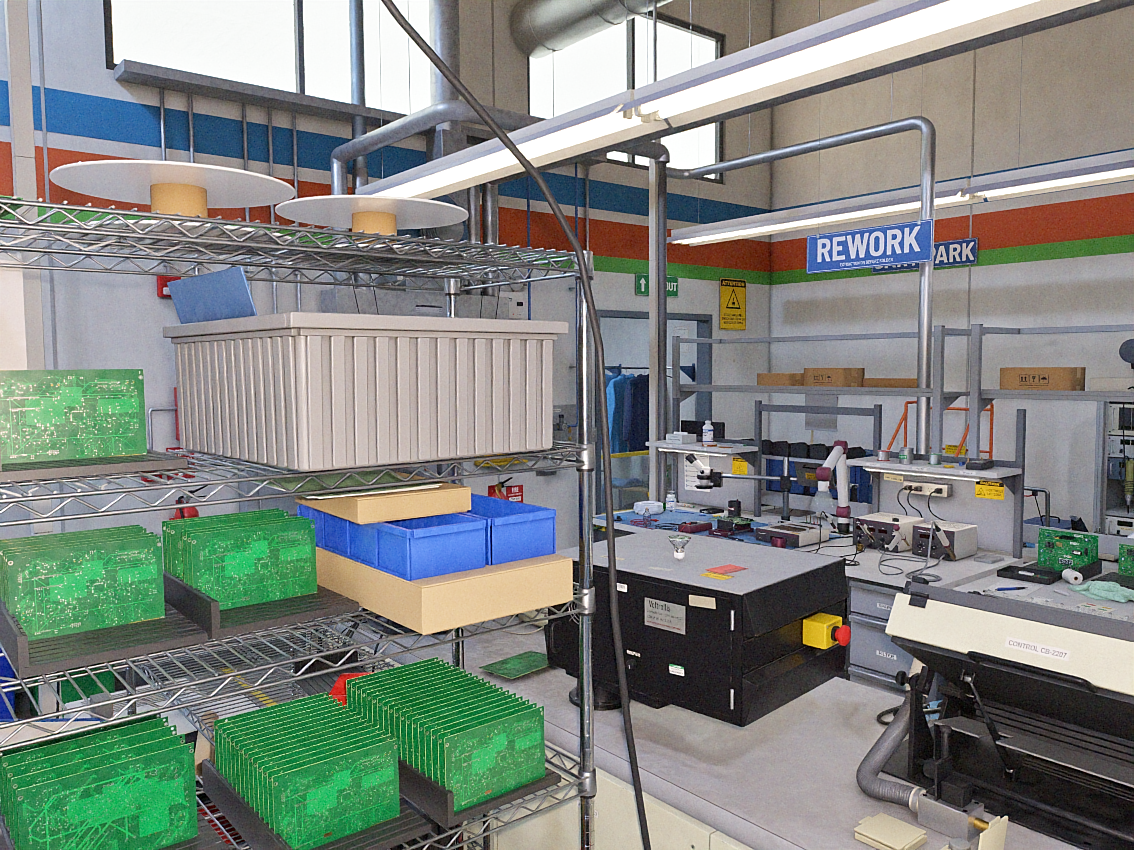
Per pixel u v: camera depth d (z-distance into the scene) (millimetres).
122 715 3029
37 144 4480
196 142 4967
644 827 1518
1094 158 4607
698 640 1687
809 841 1510
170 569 1458
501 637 2653
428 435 1285
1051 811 1532
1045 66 6342
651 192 5511
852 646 3791
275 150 5255
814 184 7875
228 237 1295
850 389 4616
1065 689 1410
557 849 1974
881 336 4891
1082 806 1609
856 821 1574
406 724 1479
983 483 3992
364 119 5426
